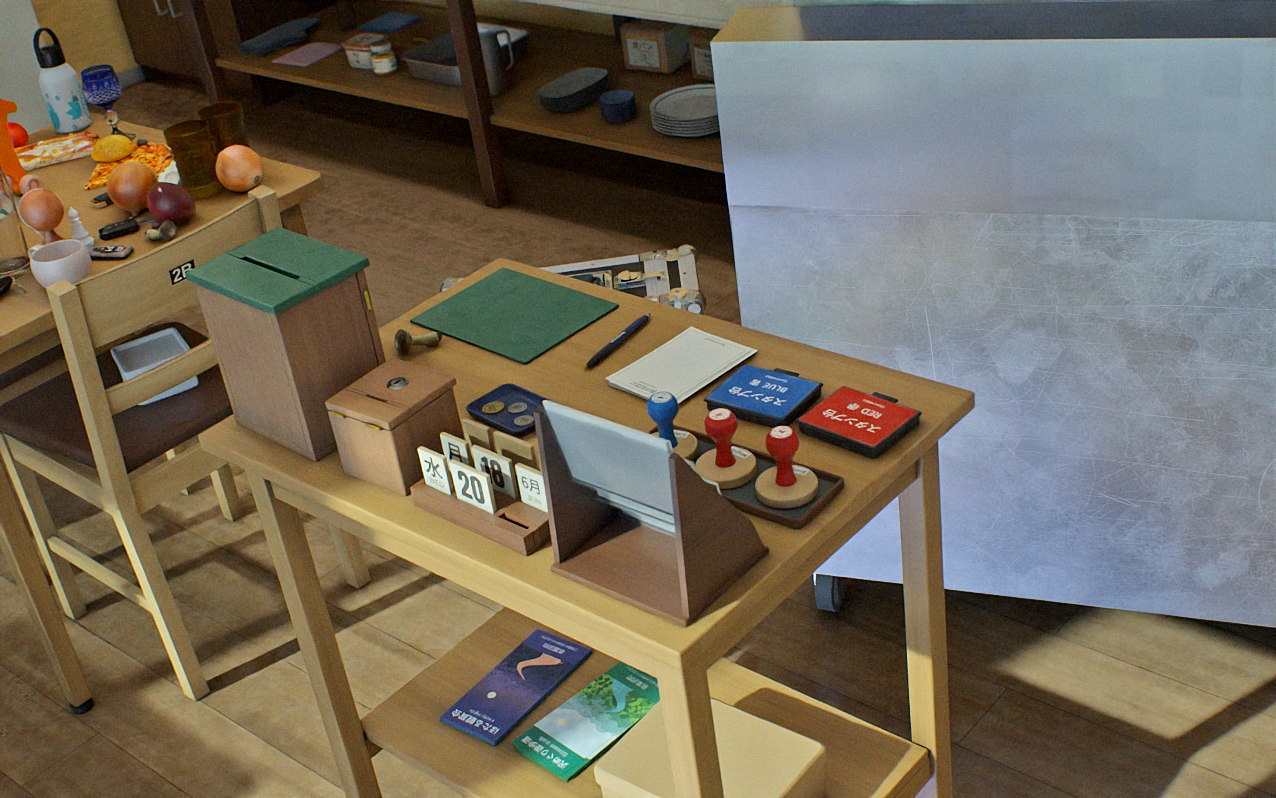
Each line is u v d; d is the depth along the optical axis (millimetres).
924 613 1899
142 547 2610
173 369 2526
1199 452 2220
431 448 1755
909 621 1923
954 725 2458
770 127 2188
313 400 1798
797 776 1889
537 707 2171
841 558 2544
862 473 1663
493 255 4120
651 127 4027
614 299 2073
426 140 4885
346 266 1779
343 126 5088
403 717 2190
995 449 2335
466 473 1649
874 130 2136
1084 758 2364
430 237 4269
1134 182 2049
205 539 3174
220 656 2847
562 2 3772
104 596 3053
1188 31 1950
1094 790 2309
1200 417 2192
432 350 2020
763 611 1623
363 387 1764
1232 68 1931
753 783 1888
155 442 2632
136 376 2503
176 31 5435
